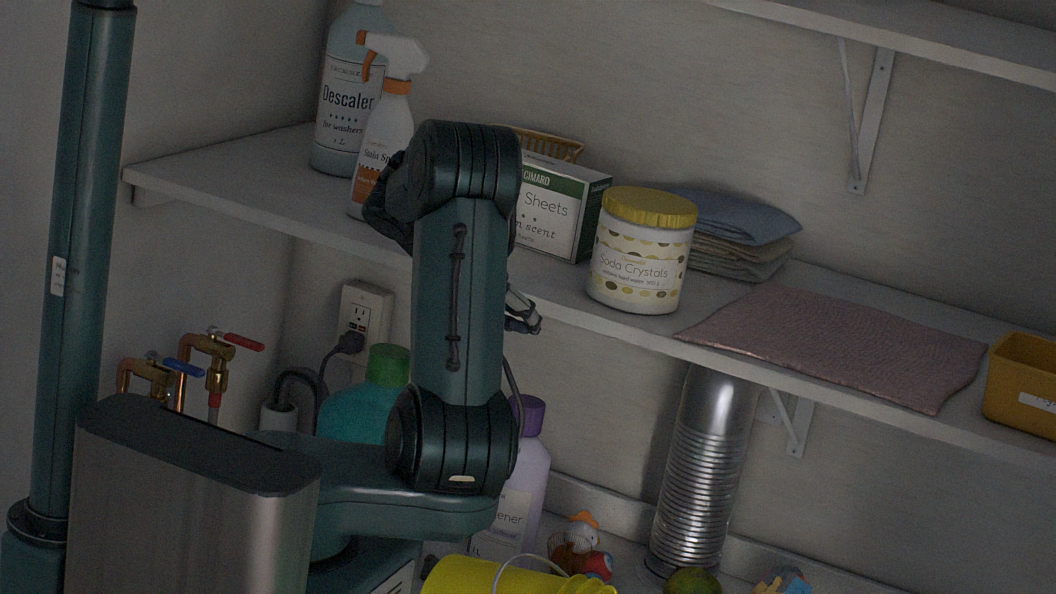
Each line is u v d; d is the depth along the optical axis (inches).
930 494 90.02
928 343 79.87
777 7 71.99
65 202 52.48
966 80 84.71
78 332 53.81
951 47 69.17
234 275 98.72
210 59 90.22
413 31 97.52
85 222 52.66
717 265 84.85
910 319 83.61
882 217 88.09
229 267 97.97
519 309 72.27
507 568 78.22
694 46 90.55
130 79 84.29
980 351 79.54
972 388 75.15
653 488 97.03
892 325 81.57
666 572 91.60
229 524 50.18
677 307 78.53
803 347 76.15
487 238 58.46
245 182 86.58
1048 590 88.22
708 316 77.91
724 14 89.47
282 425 103.50
